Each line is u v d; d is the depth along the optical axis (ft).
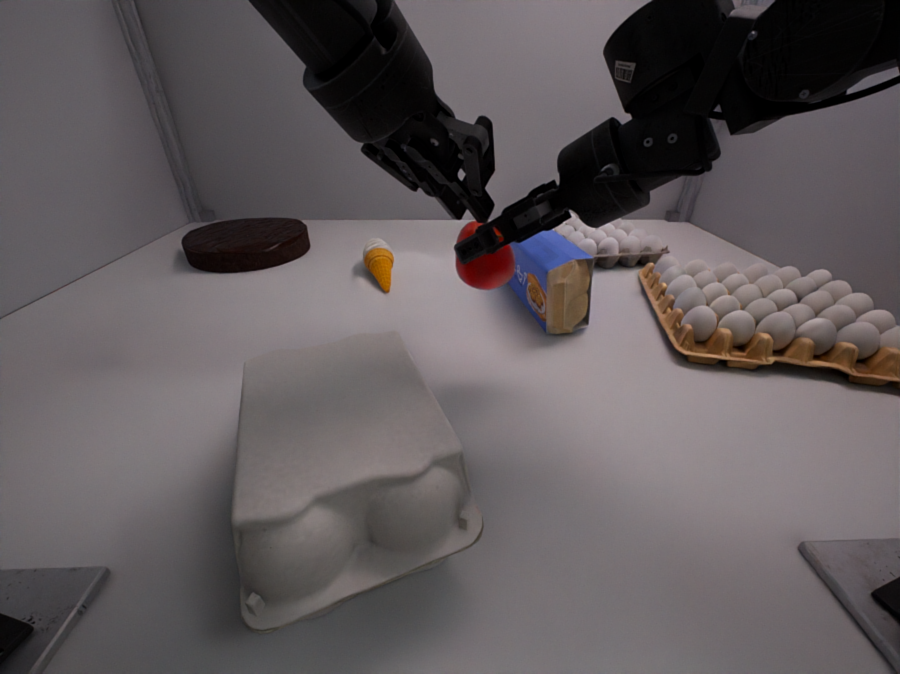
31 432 1.293
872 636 0.811
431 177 1.121
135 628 0.822
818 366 1.569
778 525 1.037
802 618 0.851
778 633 0.826
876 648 0.805
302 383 0.988
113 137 2.638
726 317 1.698
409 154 0.931
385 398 0.944
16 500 1.077
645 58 0.843
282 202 3.472
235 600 0.869
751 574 0.929
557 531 1.016
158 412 1.381
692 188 3.456
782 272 2.097
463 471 0.848
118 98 2.683
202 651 0.789
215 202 3.448
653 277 2.201
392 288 2.299
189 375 1.565
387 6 0.720
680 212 3.587
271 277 2.419
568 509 1.071
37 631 0.788
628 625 0.836
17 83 2.036
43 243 2.160
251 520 0.673
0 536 0.989
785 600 0.881
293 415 0.890
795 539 1.005
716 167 3.252
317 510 0.716
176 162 3.176
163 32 2.807
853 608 0.848
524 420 1.366
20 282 2.039
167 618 0.838
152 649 0.791
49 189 2.198
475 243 1.175
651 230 3.383
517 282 2.121
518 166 3.391
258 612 0.690
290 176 3.359
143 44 2.809
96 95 2.509
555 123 3.223
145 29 2.794
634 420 1.372
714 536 1.009
